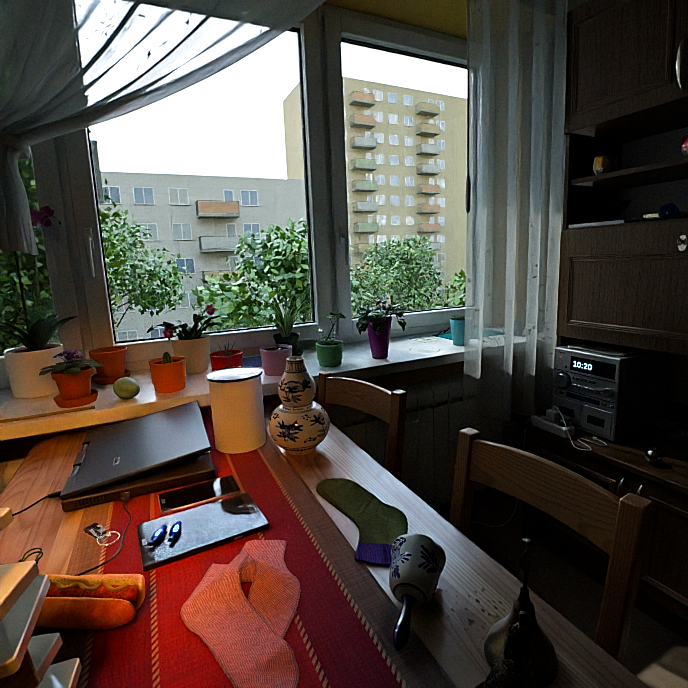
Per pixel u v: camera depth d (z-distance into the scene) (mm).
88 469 818
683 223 1228
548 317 1711
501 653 422
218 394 940
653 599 1286
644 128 1484
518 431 2164
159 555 607
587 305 1540
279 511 729
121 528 692
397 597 502
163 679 428
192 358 1374
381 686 414
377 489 790
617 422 1457
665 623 1279
